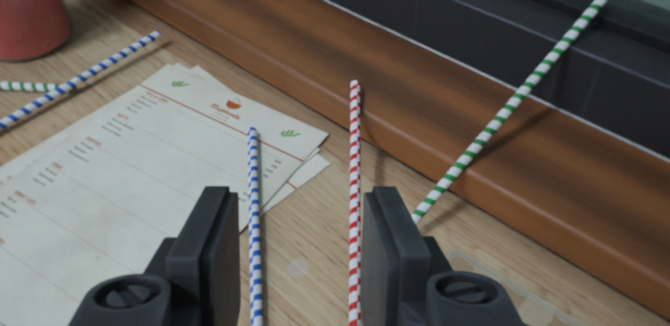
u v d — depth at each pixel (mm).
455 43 380
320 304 291
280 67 385
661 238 283
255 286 290
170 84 413
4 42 419
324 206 336
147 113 391
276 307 290
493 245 317
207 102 399
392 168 358
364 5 418
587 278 302
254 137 365
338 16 426
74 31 465
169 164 357
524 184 308
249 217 322
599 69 320
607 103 329
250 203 328
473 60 378
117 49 448
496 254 313
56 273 301
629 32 328
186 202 335
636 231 286
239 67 432
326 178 352
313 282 300
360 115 353
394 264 92
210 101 400
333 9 433
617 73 314
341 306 290
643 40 326
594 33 334
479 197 320
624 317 287
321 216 331
